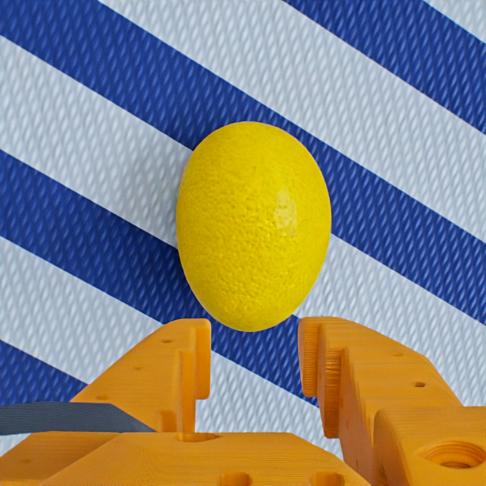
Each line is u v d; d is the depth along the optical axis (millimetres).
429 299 274
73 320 260
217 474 121
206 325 193
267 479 120
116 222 255
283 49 251
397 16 254
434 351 279
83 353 263
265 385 273
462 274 274
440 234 270
